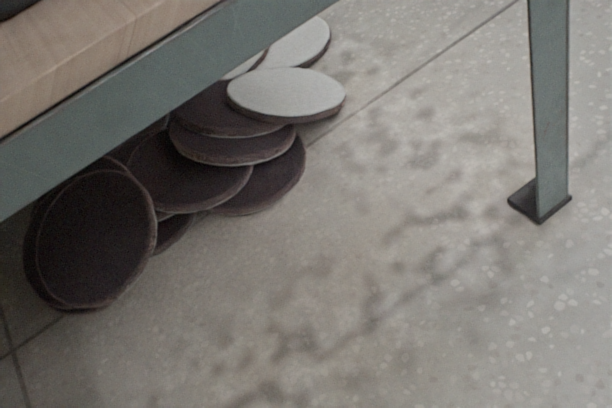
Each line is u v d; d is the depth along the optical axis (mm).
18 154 240
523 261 476
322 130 645
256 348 499
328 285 517
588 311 435
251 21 263
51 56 240
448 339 454
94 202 564
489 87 611
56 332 576
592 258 460
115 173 564
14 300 621
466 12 701
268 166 614
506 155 549
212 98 653
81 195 571
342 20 767
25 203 252
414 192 554
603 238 468
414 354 454
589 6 644
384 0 767
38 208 597
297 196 595
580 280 452
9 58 250
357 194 573
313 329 494
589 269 456
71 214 569
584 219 484
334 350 476
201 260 579
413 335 464
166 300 560
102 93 245
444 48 671
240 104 618
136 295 575
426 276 494
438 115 608
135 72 247
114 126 255
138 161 616
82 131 249
